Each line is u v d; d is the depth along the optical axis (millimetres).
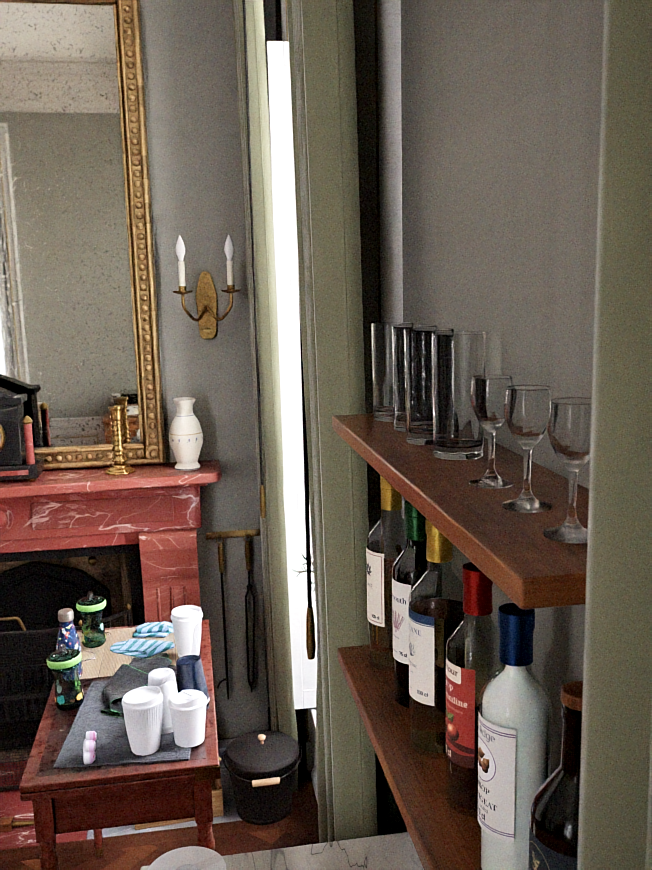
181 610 2469
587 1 816
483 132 1111
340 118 1391
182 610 2469
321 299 1446
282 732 3046
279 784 2866
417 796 1022
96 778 1860
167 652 2489
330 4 1367
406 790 1035
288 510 2918
